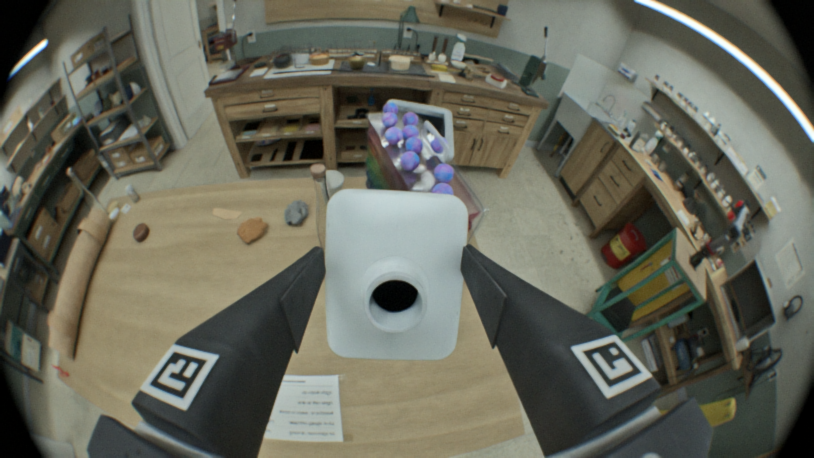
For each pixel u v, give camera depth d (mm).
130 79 1220
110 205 592
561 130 2725
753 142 597
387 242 115
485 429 461
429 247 117
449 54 1926
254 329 54
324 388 474
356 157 2043
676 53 1093
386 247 114
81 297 353
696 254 863
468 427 462
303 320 84
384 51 1644
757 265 563
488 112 1791
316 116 1917
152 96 1503
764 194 572
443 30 1731
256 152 1973
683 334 1260
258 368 50
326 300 123
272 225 697
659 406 1169
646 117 1707
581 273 1879
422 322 118
